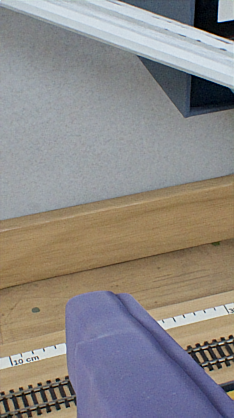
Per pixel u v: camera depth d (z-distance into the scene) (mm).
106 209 842
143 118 818
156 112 819
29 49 742
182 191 864
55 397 723
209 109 647
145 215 861
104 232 856
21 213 835
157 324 136
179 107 648
